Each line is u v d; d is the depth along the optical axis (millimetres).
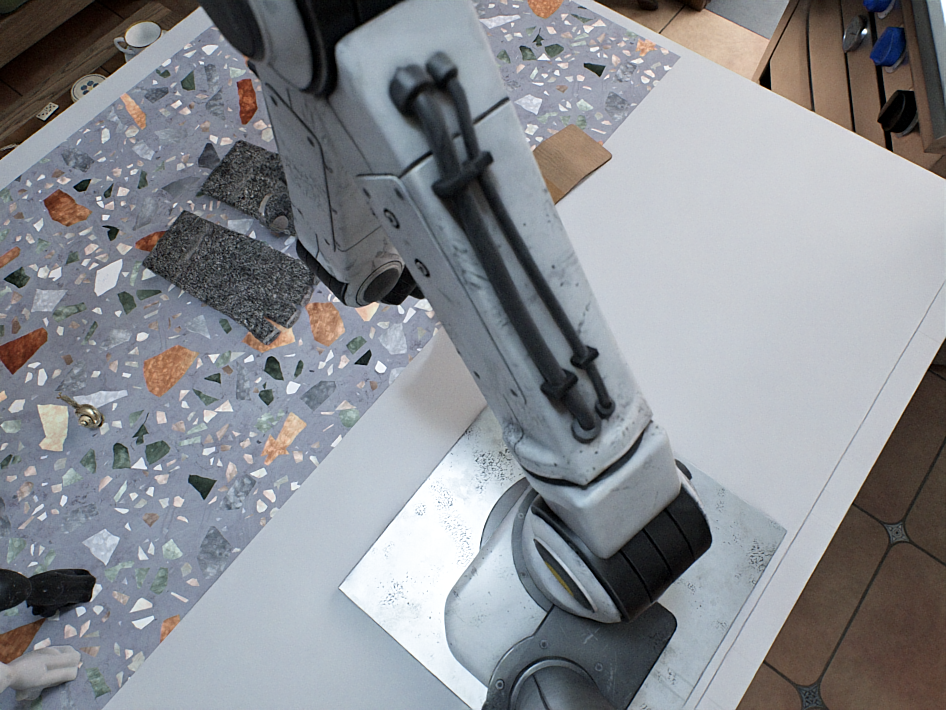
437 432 661
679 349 691
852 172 775
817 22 1392
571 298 219
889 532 1450
